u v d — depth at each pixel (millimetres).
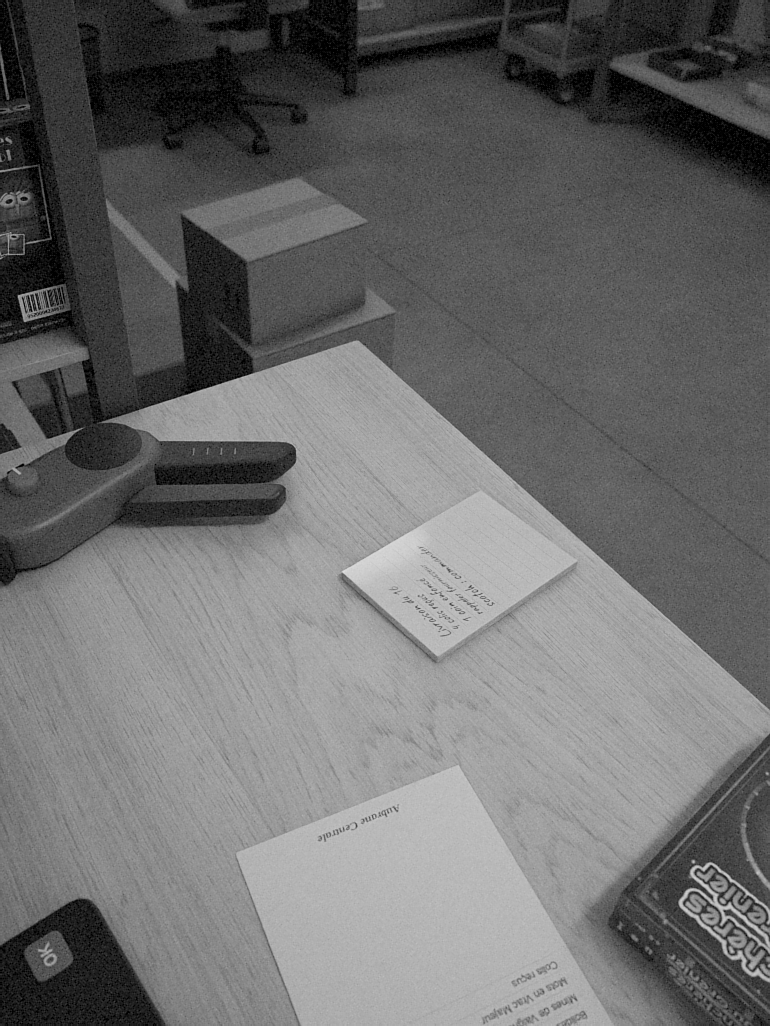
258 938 534
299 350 1782
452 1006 511
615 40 3507
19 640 680
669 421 2324
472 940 537
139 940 531
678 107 3852
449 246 2927
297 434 862
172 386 2062
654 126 3696
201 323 1883
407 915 546
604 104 3662
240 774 609
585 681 673
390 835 581
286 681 663
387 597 714
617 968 530
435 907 550
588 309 2689
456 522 776
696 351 2554
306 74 3963
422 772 615
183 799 594
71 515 722
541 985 520
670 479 2165
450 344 2532
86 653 674
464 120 3666
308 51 4171
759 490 2149
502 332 2585
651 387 2425
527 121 3683
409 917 545
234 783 604
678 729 646
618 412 2342
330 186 3200
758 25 3677
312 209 1787
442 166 3351
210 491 756
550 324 2624
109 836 575
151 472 771
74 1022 490
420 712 648
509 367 2465
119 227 2933
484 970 525
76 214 747
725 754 633
